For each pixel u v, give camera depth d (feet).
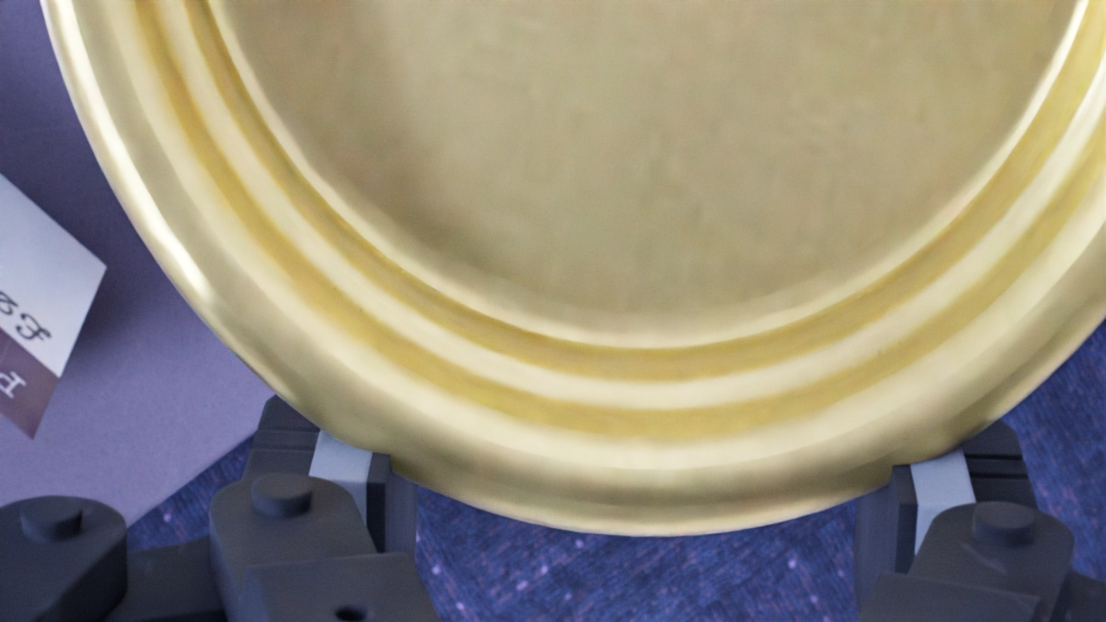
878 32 0.820
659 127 0.823
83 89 0.768
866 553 0.857
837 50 0.821
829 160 0.826
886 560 0.795
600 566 6.059
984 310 0.788
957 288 0.801
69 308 2.622
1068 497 6.092
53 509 0.725
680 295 0.831
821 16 0.819
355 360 0.782
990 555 0.728
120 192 0.775
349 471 0.774
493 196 0.826
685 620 6.112
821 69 0.822
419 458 0.784
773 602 6.114
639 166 0.825
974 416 0.786
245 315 0.777
